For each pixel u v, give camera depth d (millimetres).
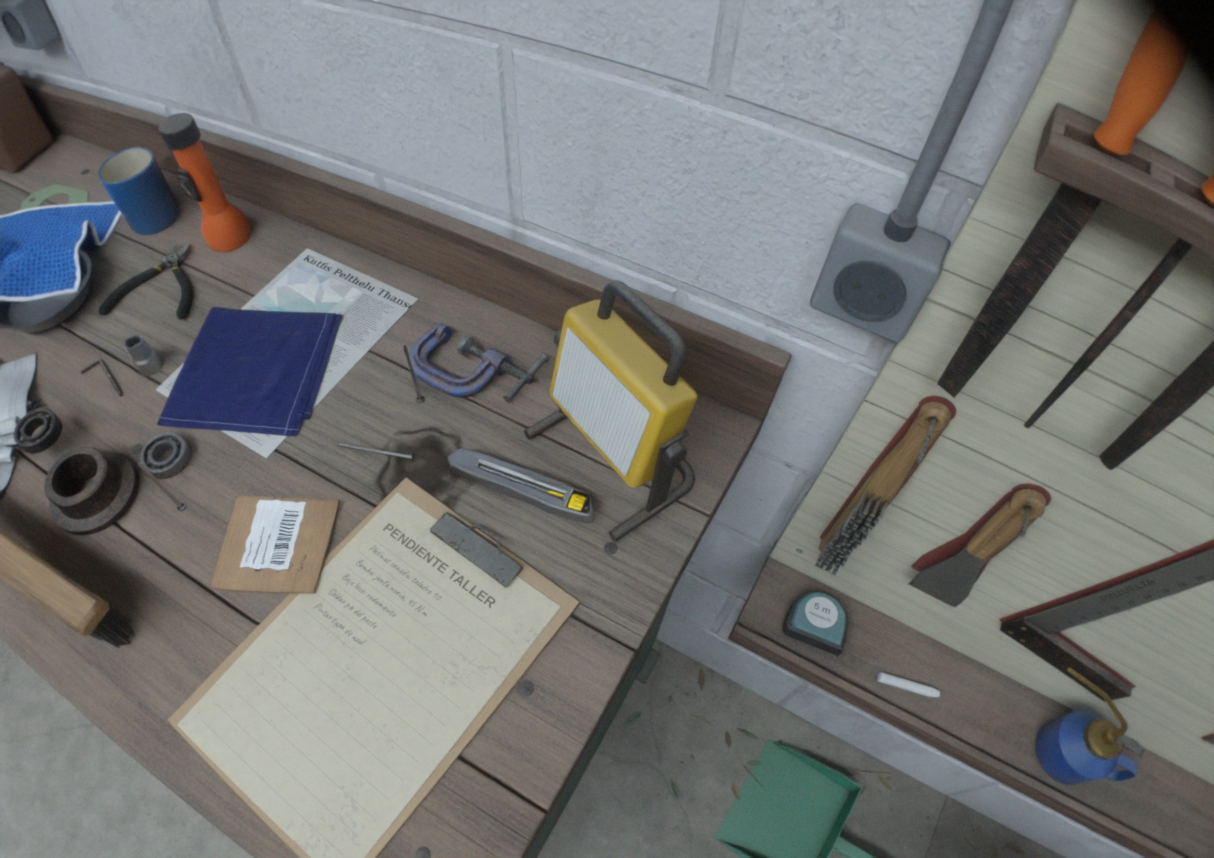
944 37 397
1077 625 696
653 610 641
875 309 540
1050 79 354
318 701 601
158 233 912
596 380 598
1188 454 483
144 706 605
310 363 783
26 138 989
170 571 669
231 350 796
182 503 703
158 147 935
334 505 695
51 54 936
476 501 700
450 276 828
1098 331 457
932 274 488
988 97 411
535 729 593
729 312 690
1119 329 415
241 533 682
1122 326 412
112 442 745
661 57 513
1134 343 447
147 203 870
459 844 550
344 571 660
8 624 643
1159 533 556
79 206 945
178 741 590
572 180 660
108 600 655
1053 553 650
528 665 615
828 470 743
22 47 874
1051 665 766
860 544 739
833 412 719
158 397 773
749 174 557
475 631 629
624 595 649
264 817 557
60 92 960
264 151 845
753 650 900
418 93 668
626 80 547
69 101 956
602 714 603
